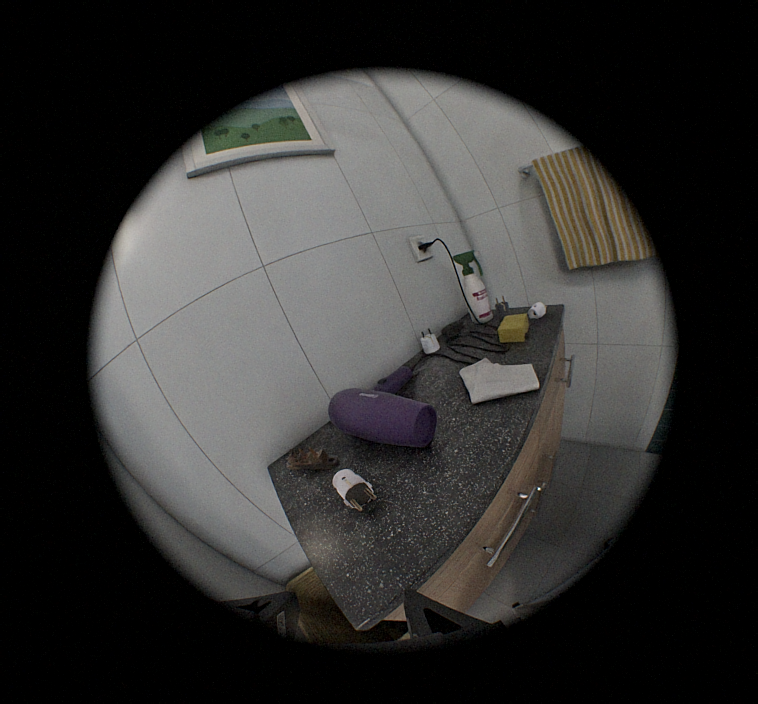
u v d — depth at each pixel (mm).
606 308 495
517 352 399
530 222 567
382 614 102
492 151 477
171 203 216
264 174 328
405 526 187
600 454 657
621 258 331
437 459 261
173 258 249
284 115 296
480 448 245
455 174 642
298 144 347
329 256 455
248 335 364
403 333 594
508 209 597
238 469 345
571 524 492
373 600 114
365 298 518
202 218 270
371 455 319
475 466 224
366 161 488
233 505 327
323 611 339
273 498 386
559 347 447
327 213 439
